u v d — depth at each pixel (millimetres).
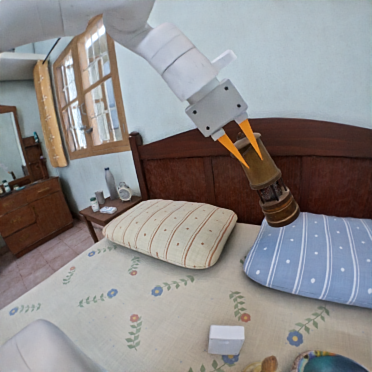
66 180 2096
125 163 1276
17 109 1601
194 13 632
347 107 491
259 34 552
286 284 372
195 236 592
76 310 436
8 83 1429
